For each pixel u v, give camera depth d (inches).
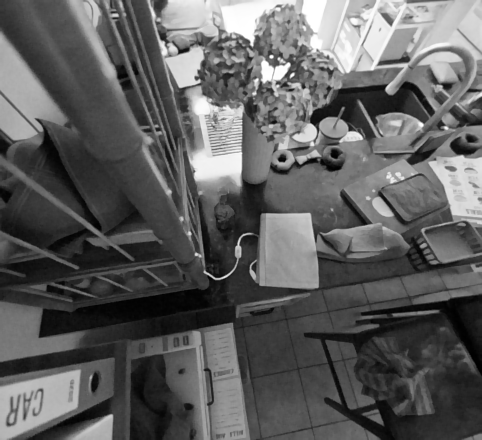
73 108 5.19
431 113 47.93
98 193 14.90
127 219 17.43
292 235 28.25
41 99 29.66
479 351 35.01
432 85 50.11
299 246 27.66
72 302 23.38
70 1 4.07
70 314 24.60
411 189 29.86
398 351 34.41
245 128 24.09
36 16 3.78
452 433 30.81
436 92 49.09
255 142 24.81
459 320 37.09
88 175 15.38
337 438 53.77
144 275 25.52
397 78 35.56
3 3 3.54
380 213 29.12
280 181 31.93
